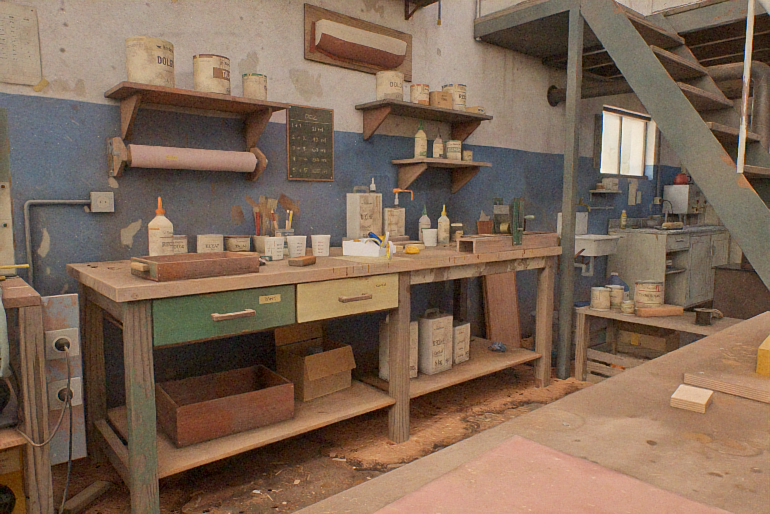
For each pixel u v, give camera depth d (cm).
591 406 80.1
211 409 197.3
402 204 338.0
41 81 209.7
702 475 59.9
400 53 319.2
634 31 285.2
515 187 412.2
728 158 255.2
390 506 53.5
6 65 202.0
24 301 143.0
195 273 175.6
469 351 317.4
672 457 64.2
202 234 256.3
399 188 333.4
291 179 284.4
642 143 567.5
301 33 282.2
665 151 579.1
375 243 262.7
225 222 263.3
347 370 253.9
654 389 87.5
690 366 99.8
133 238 236.4
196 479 212.5
